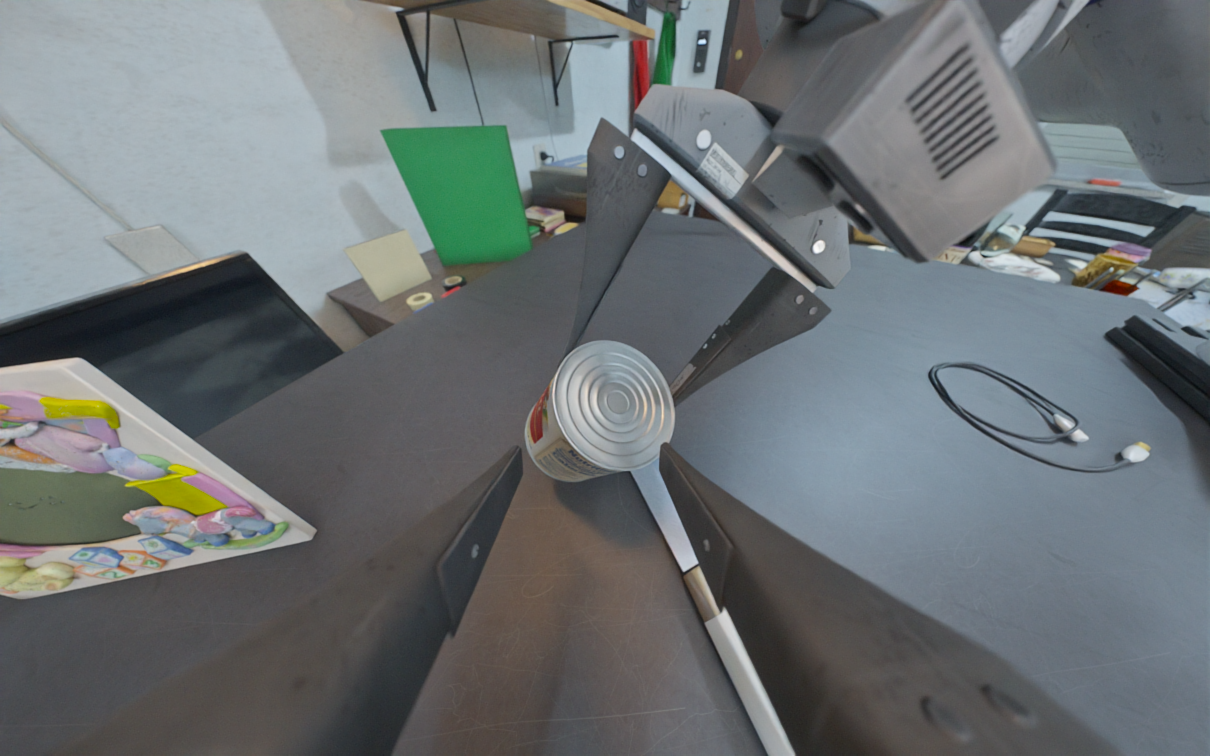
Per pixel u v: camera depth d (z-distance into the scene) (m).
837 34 0.079
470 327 0.433
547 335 0.419
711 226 0.773
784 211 0.105
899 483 0.263
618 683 0.171
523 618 0.193
